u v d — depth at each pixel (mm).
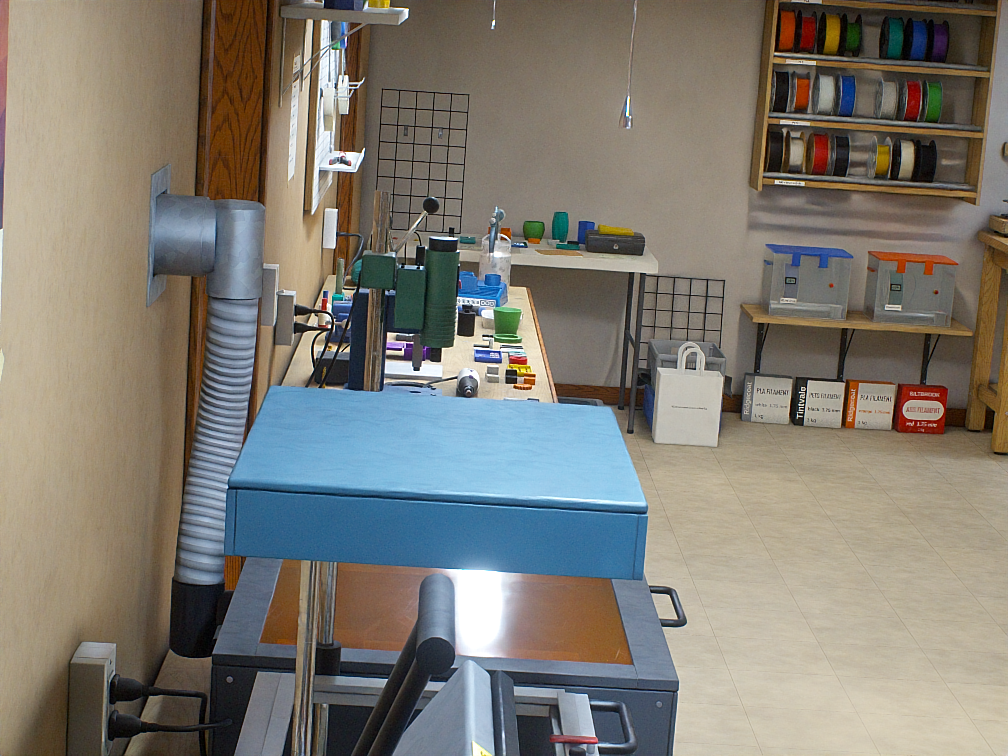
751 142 9428
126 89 2302
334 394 2068
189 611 2671
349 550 1716
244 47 4004
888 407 9465
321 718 2136
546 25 9313
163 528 2889
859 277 9551
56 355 1974
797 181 9221
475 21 9303
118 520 2451
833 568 7082
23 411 1829
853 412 9460
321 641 2122
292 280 5210
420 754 1415
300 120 5132
